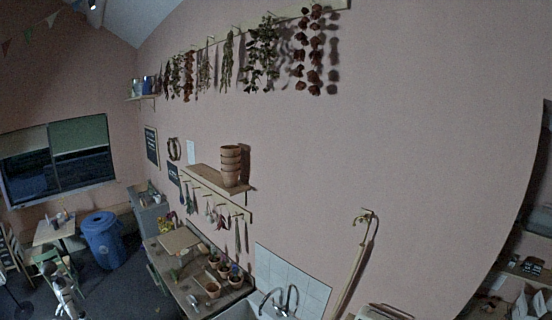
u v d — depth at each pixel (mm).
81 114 2418
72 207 2536
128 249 2730
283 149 993
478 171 447
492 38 315
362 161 735
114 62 2595
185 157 1835
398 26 520
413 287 644
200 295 1309
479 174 445
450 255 534
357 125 720
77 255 2268
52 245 1990
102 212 2387
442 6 393
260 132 1078
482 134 421
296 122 908
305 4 707
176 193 2243
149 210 2374
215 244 1780
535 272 574
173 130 1943
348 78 700
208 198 1659
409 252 650
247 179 1235
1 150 1422
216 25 1166
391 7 511
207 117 1422
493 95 368
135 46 2714
